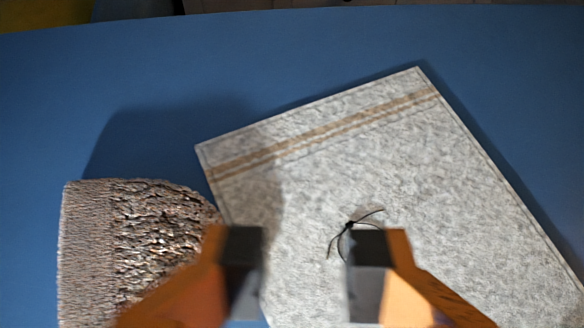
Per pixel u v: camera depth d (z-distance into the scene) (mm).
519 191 531
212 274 89
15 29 945
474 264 478
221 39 645
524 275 472
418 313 84
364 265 91
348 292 98
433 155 549
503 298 459
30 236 480
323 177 528
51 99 581
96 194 480
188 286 84
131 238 459
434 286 84
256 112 578
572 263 484
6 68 609
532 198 526
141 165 533
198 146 544
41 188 512
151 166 532
